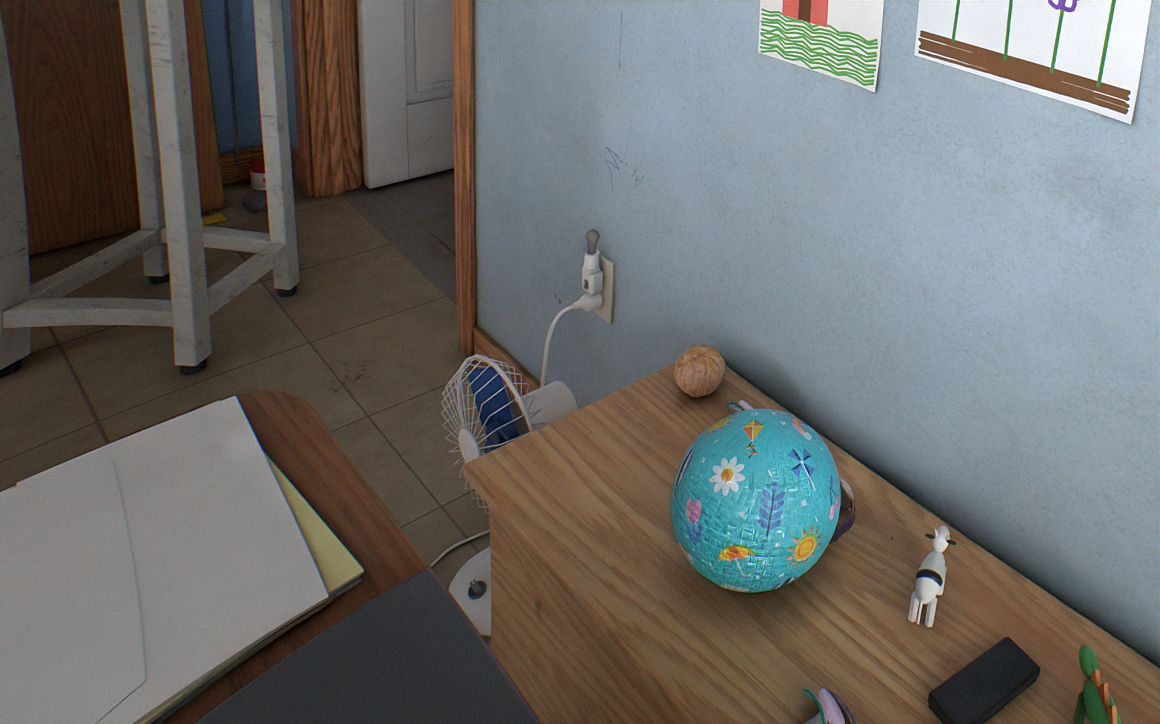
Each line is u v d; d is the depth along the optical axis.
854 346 1.194
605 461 1.118
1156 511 0.938
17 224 1.728
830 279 1.208
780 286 1.274
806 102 1.199
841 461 1.168
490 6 1.705
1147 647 0.963
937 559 0.971
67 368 1.796
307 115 2.433
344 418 1.715
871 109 1.127
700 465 0.929
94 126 2.153
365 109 2.497
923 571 0.951
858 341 1.188
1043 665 0.913
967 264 1.059
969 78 1.026
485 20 1.724
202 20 2.288
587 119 1.539
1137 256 0.920
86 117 2.141
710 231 1.361
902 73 1.088
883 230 1.137
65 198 2.136
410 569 0.605
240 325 1.934
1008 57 0.989
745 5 1.253
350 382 1.812
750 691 0.852
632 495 1.071
